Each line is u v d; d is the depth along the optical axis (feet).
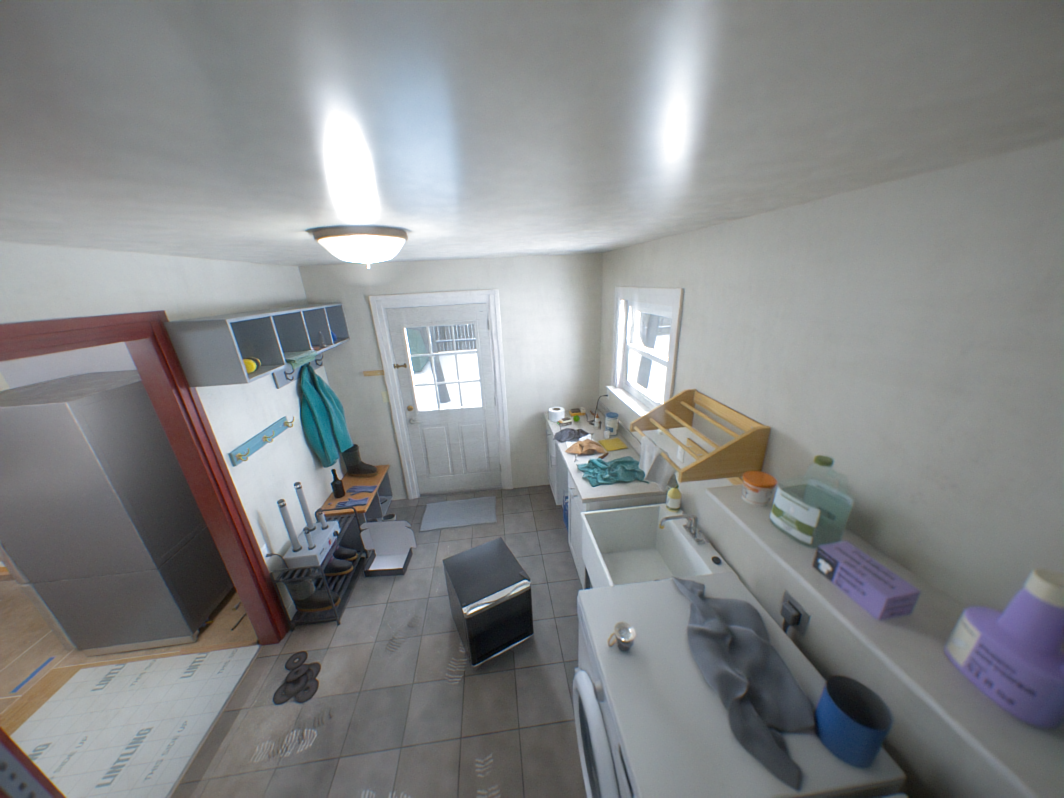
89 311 4.643
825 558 3.139
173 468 7.645
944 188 2.739
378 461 12.200
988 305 2.551
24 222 3.014
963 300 2.681
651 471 5.595
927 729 3.160
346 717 6.393
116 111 1.305
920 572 3.105
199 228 3.626
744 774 3.035
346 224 3.790
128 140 1.546
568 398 12.136
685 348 6.531
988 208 2.514
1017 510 2.493
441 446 12.270
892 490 3.270
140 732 6.342
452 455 12.428
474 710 6.395
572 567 9.421
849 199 3.438
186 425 5.940
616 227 5.105
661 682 3.738
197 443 6.115
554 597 8.564
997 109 1.696
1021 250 2.377
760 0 0.919
